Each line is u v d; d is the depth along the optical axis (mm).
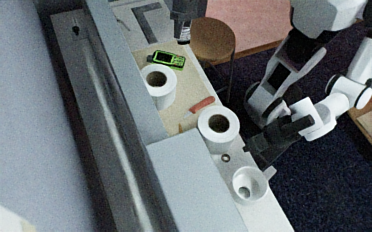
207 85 1353
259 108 1608
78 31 1397
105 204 1768
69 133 1082
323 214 1990
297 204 2008
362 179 2135
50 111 788
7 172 316
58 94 1163
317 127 923
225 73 2496
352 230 1955
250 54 2621
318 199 2037
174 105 1286
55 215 462
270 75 1557
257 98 1600
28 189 370
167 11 1561
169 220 714
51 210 448
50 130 685
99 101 1266
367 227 1972
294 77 1432
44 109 701
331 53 2707
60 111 1030
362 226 1973
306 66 1394
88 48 1399
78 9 1515
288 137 969
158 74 1248
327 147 2237
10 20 647
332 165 2169
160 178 682
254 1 2963
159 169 692
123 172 1126
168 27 1507
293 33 1336
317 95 2464
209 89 1343
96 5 1172
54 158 617
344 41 2796
